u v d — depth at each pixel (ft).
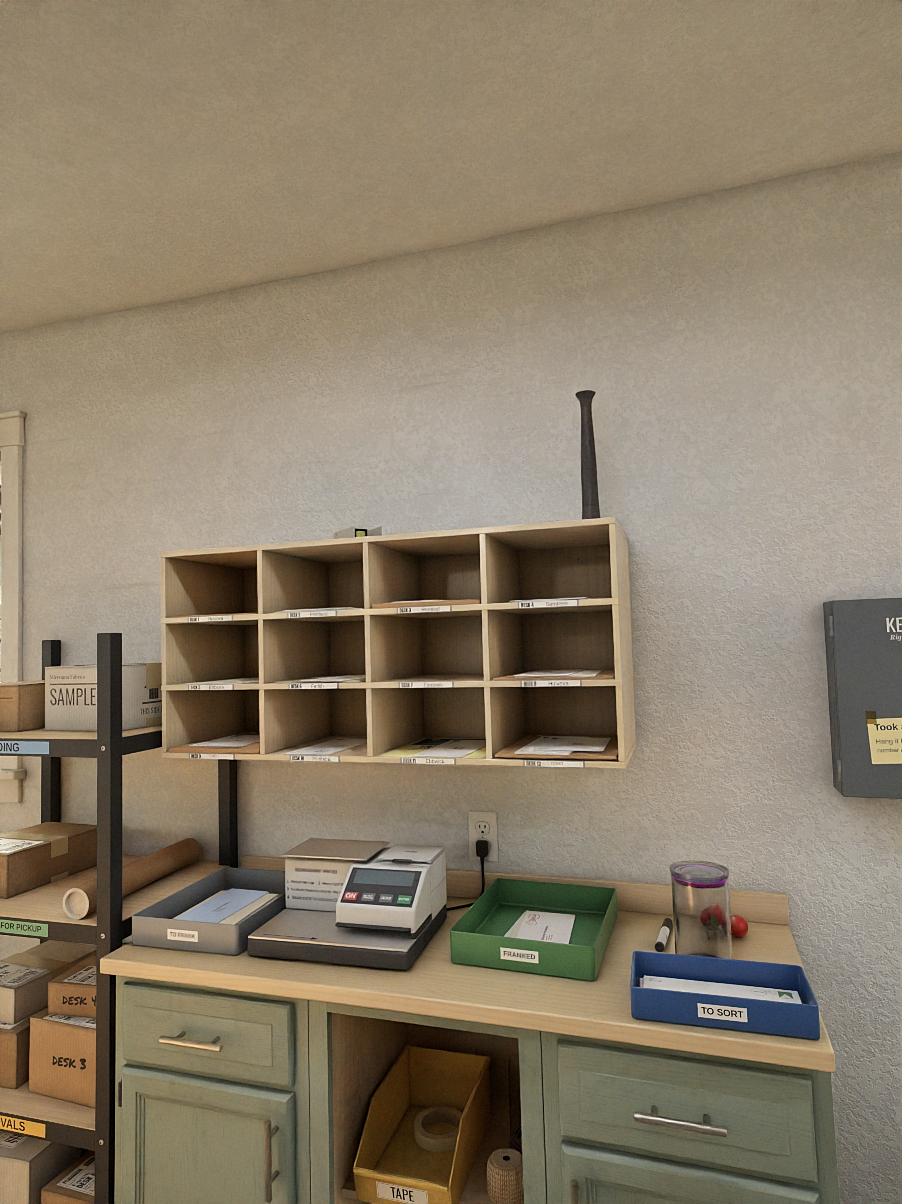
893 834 4.871
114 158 4.852
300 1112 4.454
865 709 4.661
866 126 4.767
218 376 6.631
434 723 5.844
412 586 5.748
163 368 6.817
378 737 4.997
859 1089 4.875
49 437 7.196
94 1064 5.163
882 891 4.877
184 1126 4.652
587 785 5.485
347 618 5.486
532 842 5.593
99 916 4.989
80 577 7.013
